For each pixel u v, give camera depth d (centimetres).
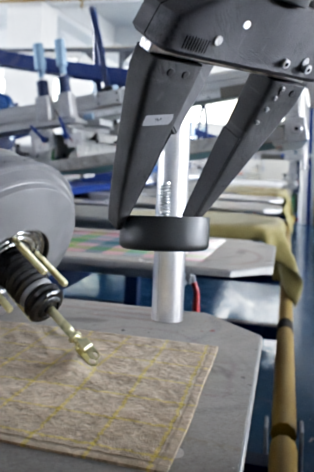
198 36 28.7
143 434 40.6
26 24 891.7
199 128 460.3
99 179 444.3
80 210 217.4
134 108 31.1
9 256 59.0
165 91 30.8
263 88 36.0
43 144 191.9
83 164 184.4
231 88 202.2
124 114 32.1
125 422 42.4
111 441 39.4
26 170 59.5
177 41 28.3
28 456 37.4
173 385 49.8
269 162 939.5
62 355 56.0
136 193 34.8
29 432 40.2
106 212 213.6
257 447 211.7
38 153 221.4
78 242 133.3
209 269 107.7
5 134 227.4
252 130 37.2
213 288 479.9
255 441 216.3
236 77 202.6
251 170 1333.0
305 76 35.6
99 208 229.8
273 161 938.0
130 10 1136.4
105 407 44.8
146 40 29.5
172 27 27.9
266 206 280.7
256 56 32.0
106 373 51.9
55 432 40.4
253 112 36.5
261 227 181.8
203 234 36.0
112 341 61.2
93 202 296.8
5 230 57.4
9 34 898.0
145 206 286.9
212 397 48.1
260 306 424.9
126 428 41.4
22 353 56.3
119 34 1281.1
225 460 37.9
